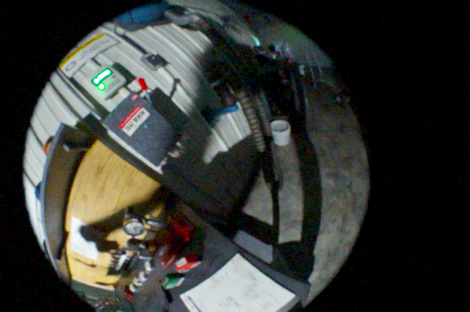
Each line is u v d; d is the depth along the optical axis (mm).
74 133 126
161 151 371
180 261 199
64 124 71
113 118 234
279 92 1056
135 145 307
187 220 344
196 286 168
